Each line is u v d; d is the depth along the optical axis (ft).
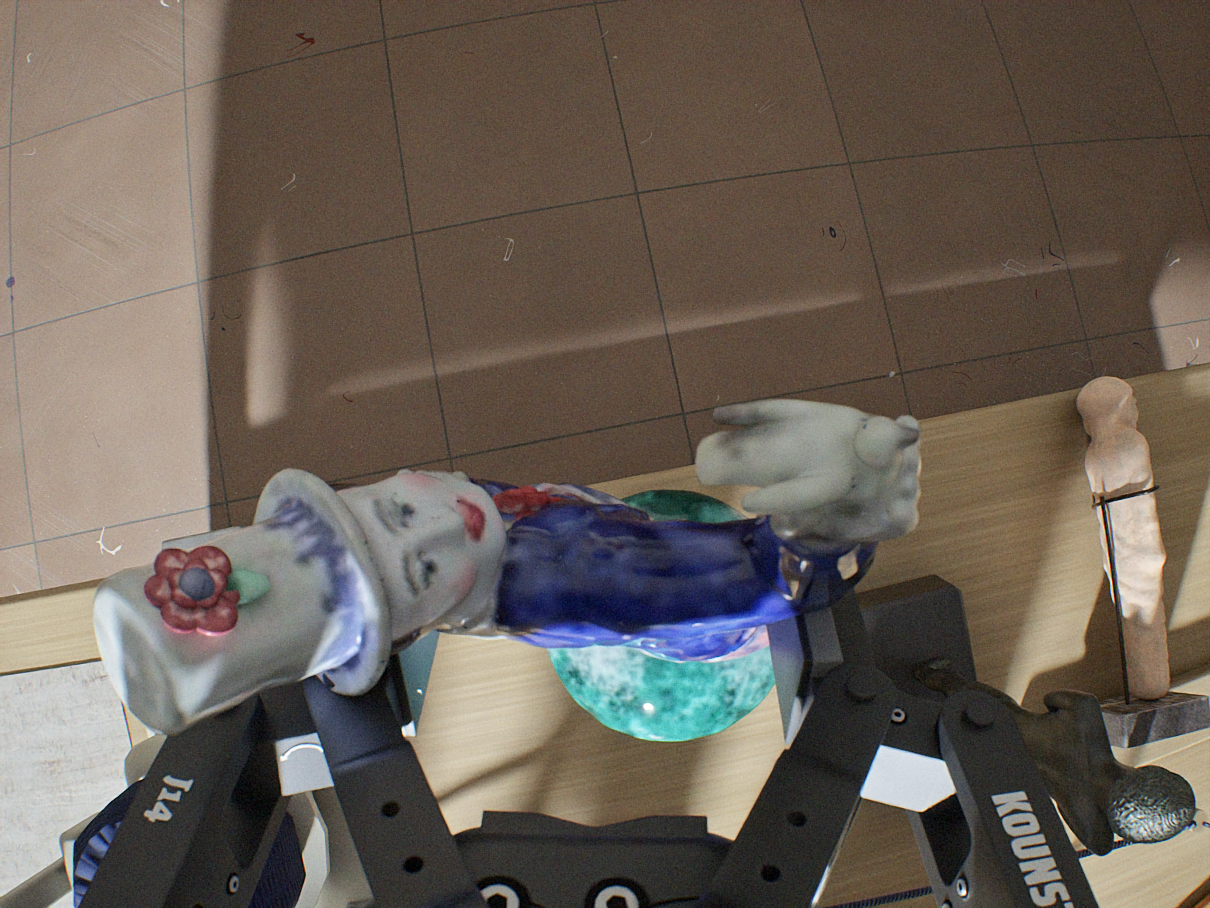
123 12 3.980
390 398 3.909
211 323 3.888
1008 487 1.409
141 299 3.877
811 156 4.107
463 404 3.925
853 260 4.078
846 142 4.124
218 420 3.857
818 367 4.028
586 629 0.453
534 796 1.329
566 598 0.444
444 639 1.340
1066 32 4.265
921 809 0.433
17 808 1.270
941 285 4.095
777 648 0.528
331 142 3.984
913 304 4.079
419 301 3.949
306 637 0.369
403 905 0.310
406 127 4.009
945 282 4.097
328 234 3.949
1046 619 1.396
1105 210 4.187
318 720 0.406
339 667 0.413
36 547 3.758
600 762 1.339
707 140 4.084
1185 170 4.245
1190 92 4.293
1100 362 4.117
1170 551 1.418
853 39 4.174
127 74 3.955
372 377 3.912
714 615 0.450
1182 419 1.439
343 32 4.030
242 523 3.829
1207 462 1.436
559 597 0.442
